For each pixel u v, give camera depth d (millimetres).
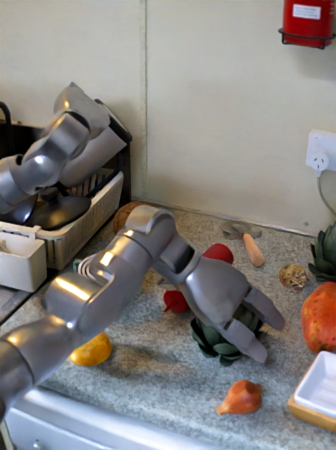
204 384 815
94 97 1253
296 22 897
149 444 781
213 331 806
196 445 777
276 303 990
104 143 1156
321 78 1032
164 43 1124
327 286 914
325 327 817
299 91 1063
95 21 1158
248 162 1182
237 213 1253
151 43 1135
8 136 1325
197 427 748
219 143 1188
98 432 815
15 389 537
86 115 756
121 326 931
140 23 1119
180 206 1302
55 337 589
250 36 1047
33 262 980
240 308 809
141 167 1292
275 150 1144
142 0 1091
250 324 822
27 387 552
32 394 858
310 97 1060
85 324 616
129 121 1248
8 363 536
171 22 1095
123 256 662
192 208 1294
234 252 1138
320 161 1048
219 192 1245
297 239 1186
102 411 833
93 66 1215
